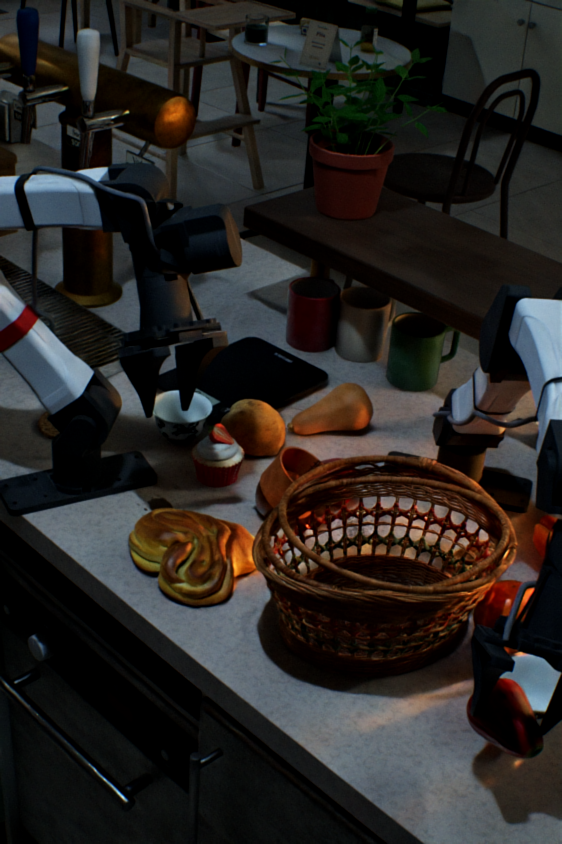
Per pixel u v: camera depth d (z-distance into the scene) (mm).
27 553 1666
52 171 1331
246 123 4644
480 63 5673
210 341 1343
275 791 1262
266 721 1230
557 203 5010
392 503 1564
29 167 2503
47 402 1451
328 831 1212
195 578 1354
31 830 1997
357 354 1867
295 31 4214
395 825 1125
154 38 6837
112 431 1666
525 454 1684
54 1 7507
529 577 1451
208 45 4683
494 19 5525
